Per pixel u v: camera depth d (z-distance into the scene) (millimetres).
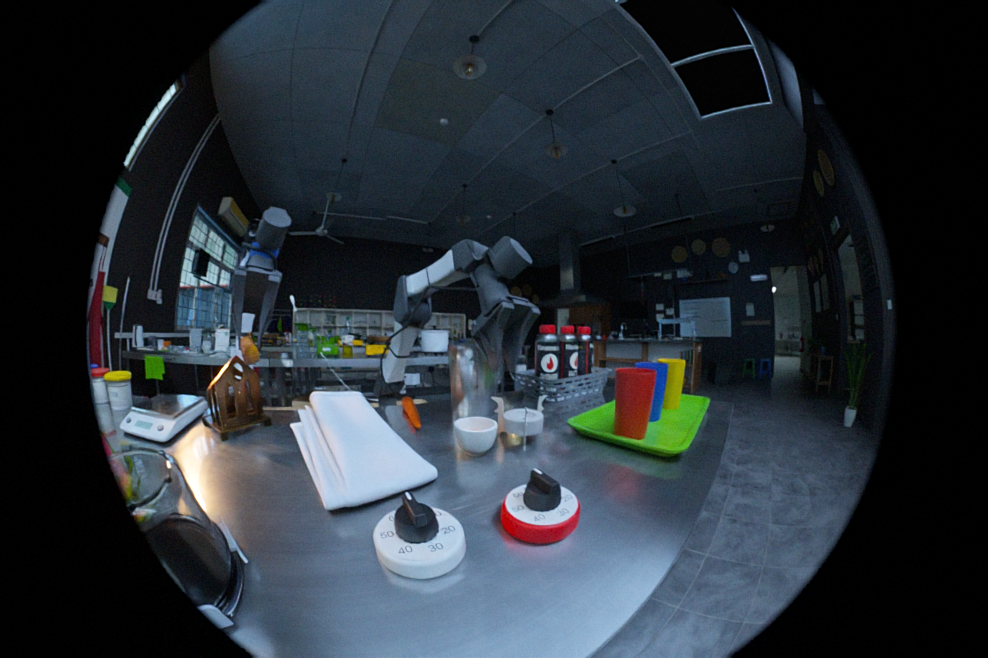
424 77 1589
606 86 1571
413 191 4099
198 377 1687
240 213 2325
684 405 467
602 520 171
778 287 5261
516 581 112
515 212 5087
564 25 863
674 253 5303
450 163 3327
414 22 814
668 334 5572
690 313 5011
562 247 5905
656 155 2543
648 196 3742
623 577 97
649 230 5237
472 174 3668
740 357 3819
